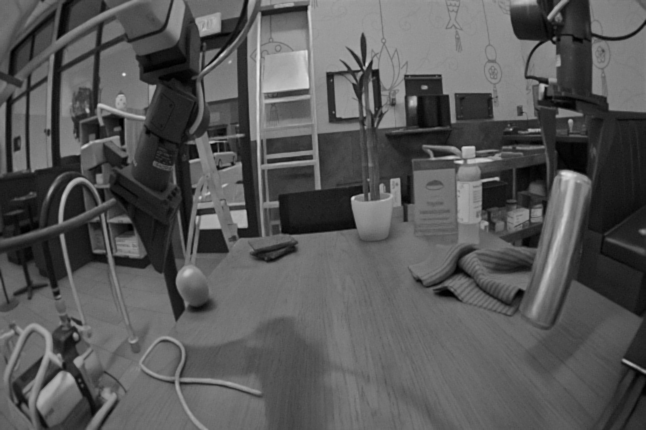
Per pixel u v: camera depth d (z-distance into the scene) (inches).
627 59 52.42
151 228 11.86
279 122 112.33
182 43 10.89
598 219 42.31
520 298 15.08
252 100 111.00
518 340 11.53
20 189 74.90
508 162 50.59
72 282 28.71
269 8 105.57
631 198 42.50
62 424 13.35
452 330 14.31
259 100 102.04
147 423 7.00
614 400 3.89
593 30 67.50
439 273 20.11
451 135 117.82
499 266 18.54
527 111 121.44
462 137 118.31
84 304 57.22
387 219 31.30
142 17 8.18
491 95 118.41
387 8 113.54
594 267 42.08
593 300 11.29
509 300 14.53
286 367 12.85
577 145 86.24
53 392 14.62
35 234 10.81
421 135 116.70
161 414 7.88
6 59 86.50
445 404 9.18
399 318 16.64
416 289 19.91
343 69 113.36
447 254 20.91
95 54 104.67
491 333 12.97
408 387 10.77
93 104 106.21
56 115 103.30
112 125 98.39
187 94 12.00
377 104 114.75
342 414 9.64
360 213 31.08
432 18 115.30
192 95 13.32
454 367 11.33
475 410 8.29
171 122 11.26
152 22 8.67
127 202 11.25
